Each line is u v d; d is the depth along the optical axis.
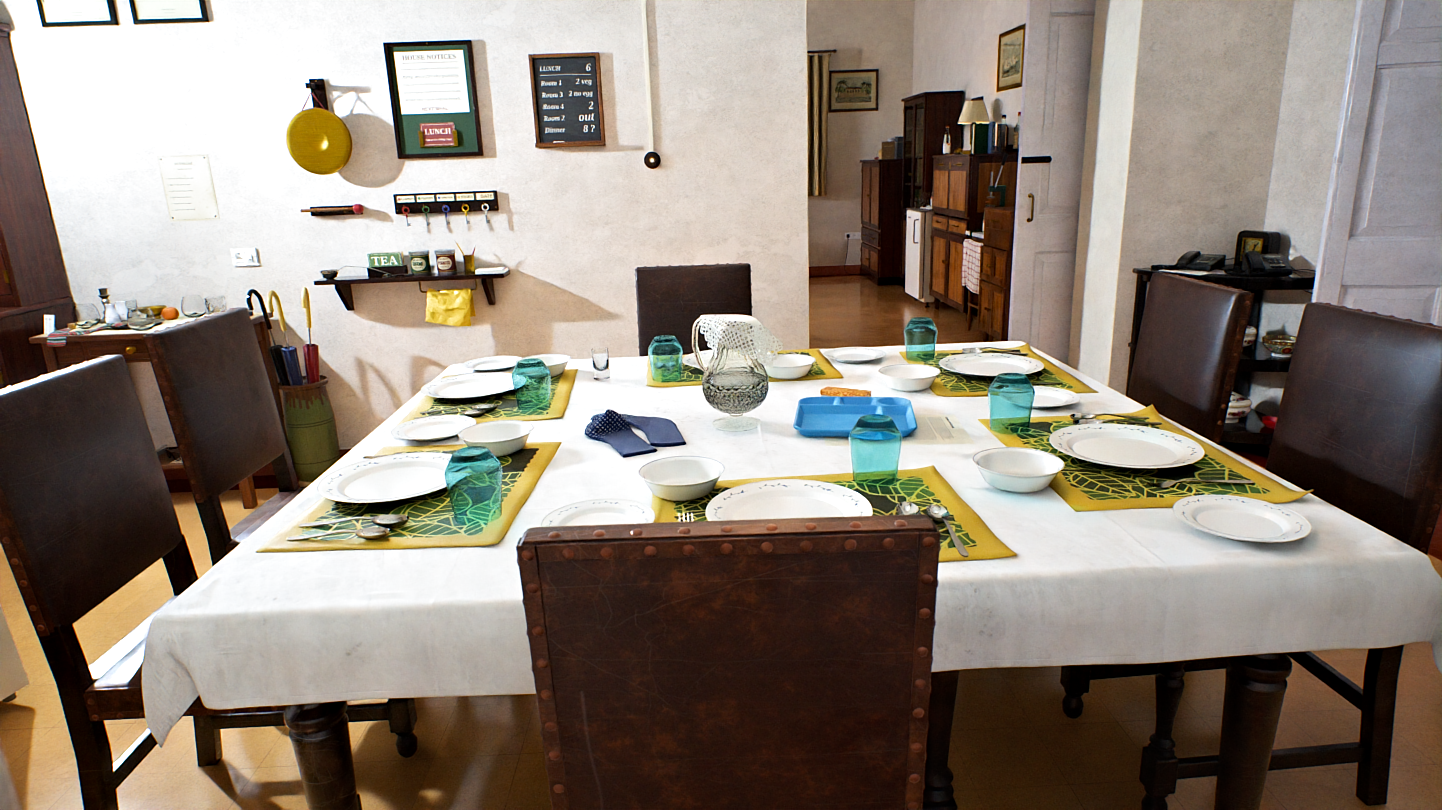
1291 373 1.917
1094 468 1.572
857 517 0.845
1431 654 2.307
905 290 8.273
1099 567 1.204
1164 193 3.843
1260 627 1.206
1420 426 1.598
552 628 0.853
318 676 1.172
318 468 3.810
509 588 1.205
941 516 1.380
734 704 0.888
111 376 1.738
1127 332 4.010
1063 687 2.222
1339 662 2.286
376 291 3.833
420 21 3.543
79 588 1.574
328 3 3.512
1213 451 1.637
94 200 3.685
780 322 3.938
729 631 0.856
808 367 2.286
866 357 2.501
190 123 3.616
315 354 3.717
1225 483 1.475
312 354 3.704
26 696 2.347
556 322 3.900
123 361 1.791
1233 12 3.649
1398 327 1.659
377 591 1.210
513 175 3.721
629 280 3.861
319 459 3.804
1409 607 1.211
